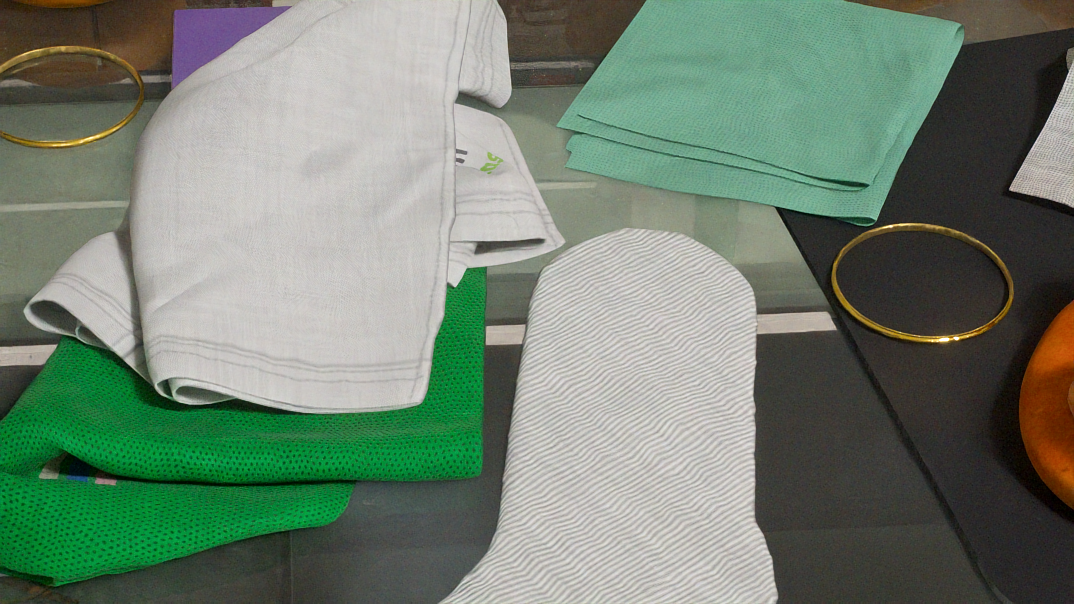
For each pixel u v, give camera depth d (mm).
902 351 921
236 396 874
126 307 906
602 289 945
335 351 905
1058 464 854
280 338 900
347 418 886
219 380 873
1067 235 972
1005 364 917
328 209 949
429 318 915
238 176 943
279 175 949
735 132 1010
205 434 863
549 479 871
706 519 857
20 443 835
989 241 969
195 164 941
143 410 877
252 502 848
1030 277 953
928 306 940
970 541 851
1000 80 1047
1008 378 912
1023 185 986
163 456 851
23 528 830
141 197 934
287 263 927
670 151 1007
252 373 884
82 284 904
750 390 907
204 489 857
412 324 915
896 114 1011
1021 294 946
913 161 1005
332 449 862
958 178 997
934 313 937
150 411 878
